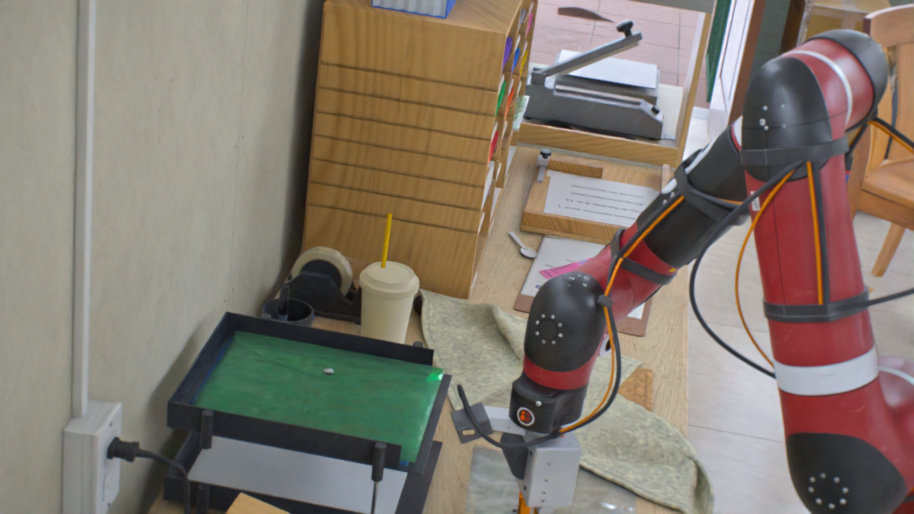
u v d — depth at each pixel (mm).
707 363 4024
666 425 2215
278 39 2257
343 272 2406
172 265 1886
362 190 2504
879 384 1541
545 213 2833
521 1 2572
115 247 1641
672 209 1756
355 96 2433
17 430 1437
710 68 6238
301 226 2705
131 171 1651
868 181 4223
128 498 1872
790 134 1471
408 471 1832
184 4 1740
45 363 1482
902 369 1675
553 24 6852
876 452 1534
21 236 1360
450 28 2362
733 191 1700
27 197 1358
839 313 1491
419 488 1995
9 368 1387
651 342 2496
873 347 1534
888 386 1635
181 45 1757
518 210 2937
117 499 1823
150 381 1878
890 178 4269
